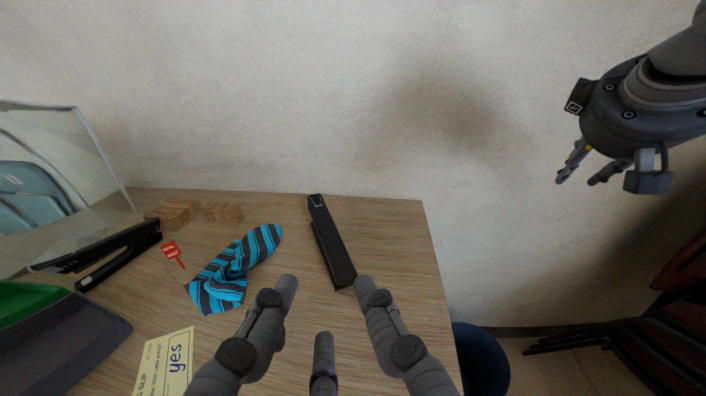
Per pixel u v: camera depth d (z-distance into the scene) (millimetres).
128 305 226
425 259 310
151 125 469
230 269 262
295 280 139
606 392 559
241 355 61
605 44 245
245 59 359
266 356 70
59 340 176
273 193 512
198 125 455
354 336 213
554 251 513
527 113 341
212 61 365
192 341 197
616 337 390
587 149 199
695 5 219
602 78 151
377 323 93
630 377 589
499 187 437
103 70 387
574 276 558
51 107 267
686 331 300
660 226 404
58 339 177
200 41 342
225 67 371
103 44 351
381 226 385
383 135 414
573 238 478
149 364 167
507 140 377
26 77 428
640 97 126
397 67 339
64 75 407
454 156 415
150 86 405
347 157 453
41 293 228
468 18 275
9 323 180
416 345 71
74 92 432
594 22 234
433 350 196
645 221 404
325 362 120
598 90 152
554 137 353
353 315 235
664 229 407
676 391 312
